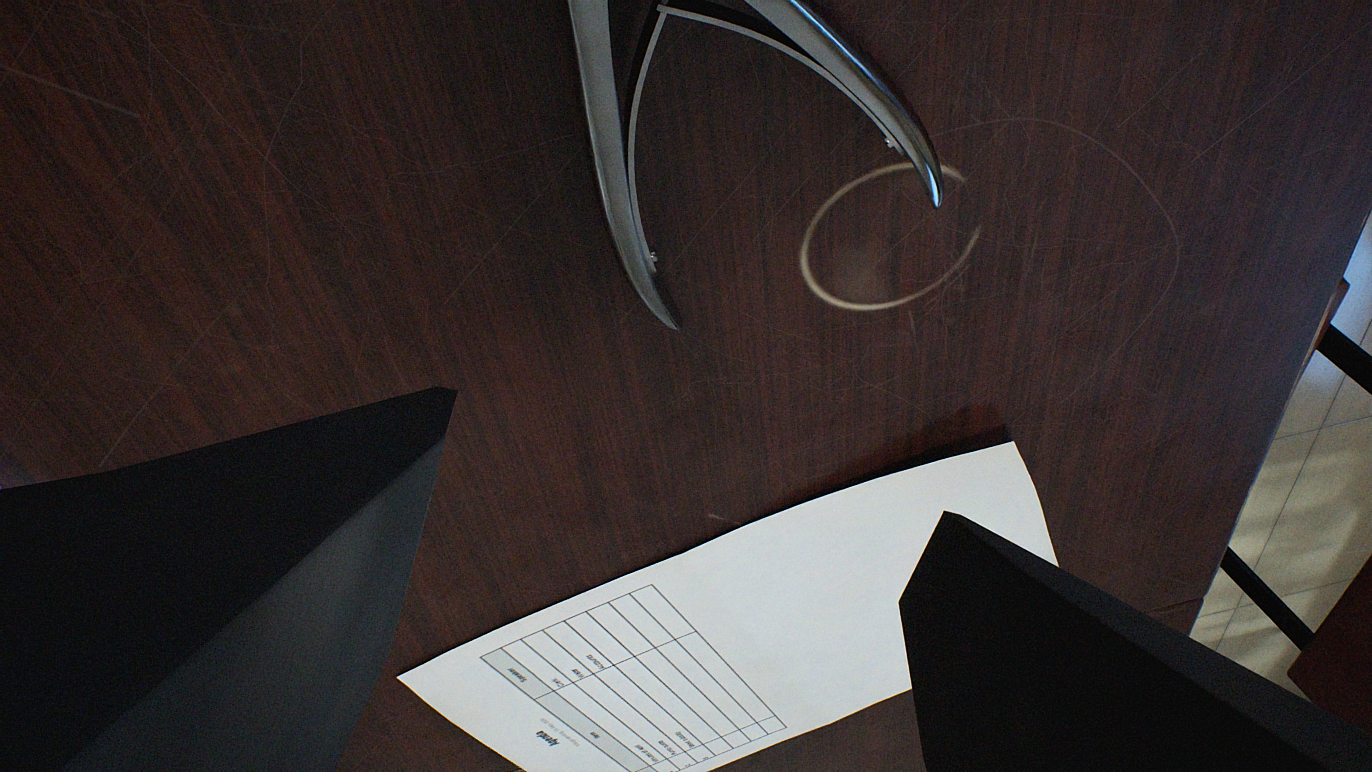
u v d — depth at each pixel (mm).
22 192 308
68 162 305
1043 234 403
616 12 307
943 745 86
